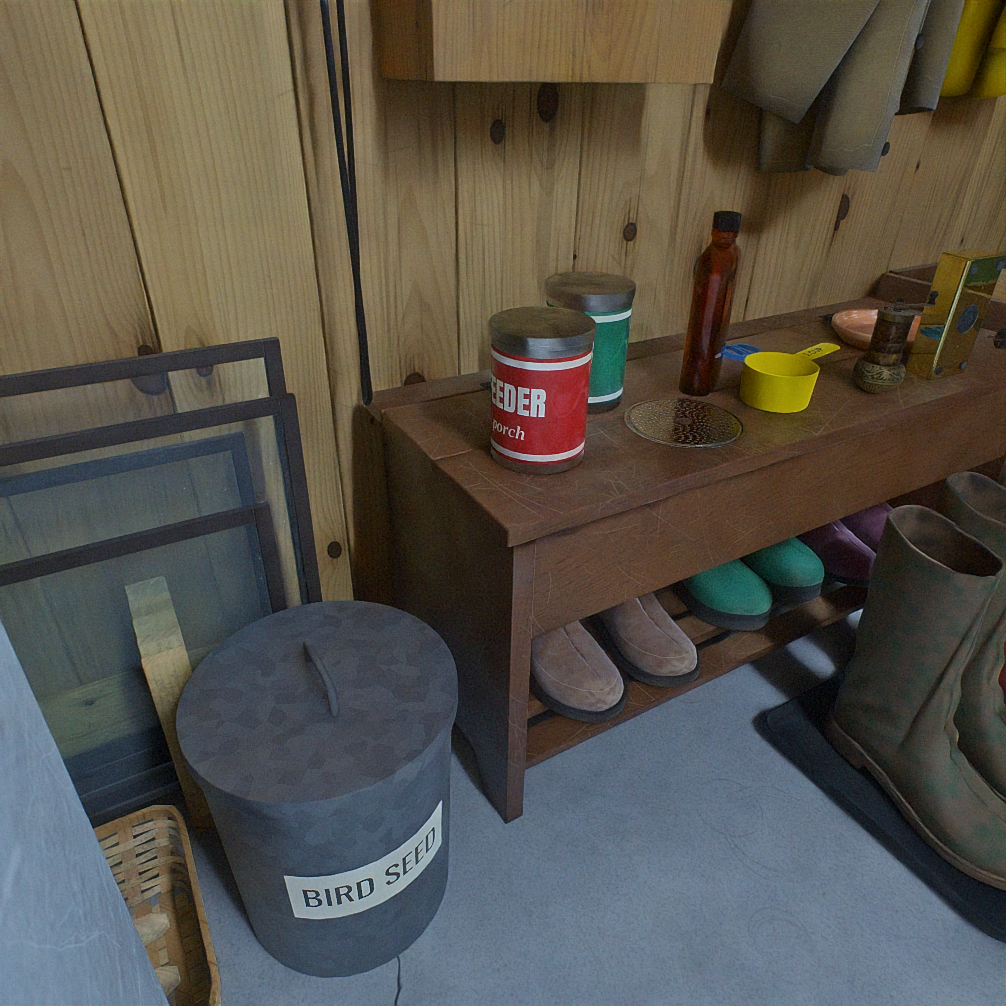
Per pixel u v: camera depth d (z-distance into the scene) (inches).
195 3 26.77
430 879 29.76
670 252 43.45
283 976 29.62
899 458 39.24
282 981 29.46
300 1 28.36
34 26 24.88
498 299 38.92
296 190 31.37
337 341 35.41
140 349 31.12
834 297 53.19
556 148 36.63
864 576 46.56
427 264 35.96
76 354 29.99
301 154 30.93
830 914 32.19
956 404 37.56
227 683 27.27
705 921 31.80
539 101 35.07
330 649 28.94
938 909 32.49
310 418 36.54
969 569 33.38
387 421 33.66
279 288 32.88
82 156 27.13
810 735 40.60
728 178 43.11
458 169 34.59
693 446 31.27
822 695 42.97
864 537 50.68
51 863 10.55
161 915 30.54
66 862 11.48
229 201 30.26
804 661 45.94
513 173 36.07
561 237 39.14
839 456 36.08
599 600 31.54
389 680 27.53
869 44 35.60
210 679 27.43
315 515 39.29
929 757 34.94
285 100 29.63
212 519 28.62
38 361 29.42
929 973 30.19
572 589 30.26
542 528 26.19
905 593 32.99
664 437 31.85
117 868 30.67
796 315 48.54
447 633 36.17
